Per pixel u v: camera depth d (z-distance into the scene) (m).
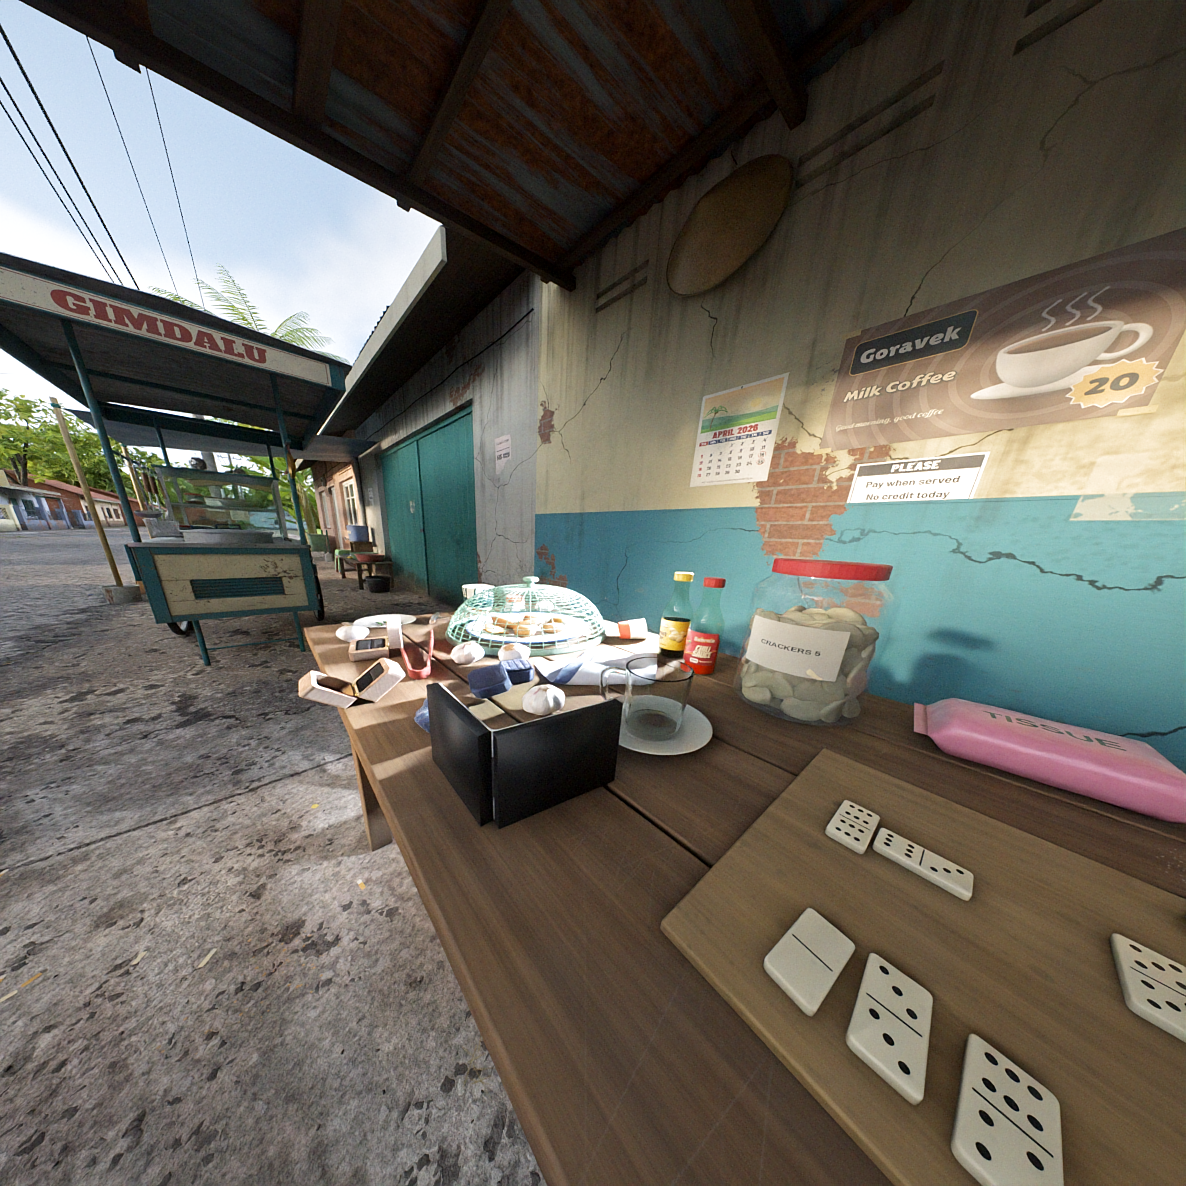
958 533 0.874
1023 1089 0.132
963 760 0.364
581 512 1.864
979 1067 0.138
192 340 1.418
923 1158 0.120
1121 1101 0.134
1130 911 0.207
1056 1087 0.137
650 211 1.324
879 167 0.874
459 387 2.628
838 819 0.260
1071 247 0.700
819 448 1.058
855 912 0.200
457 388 2.653
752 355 1.150
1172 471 0.662
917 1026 0.149
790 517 1.142
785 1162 0.122
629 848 0.243
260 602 1.928
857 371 0.965
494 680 0.450
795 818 0.268
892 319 0.901
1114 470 0.705
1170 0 0.596
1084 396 0.716
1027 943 0.188
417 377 3.167
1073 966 0.178
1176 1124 0.129
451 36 0.839
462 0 0.781
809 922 0.188
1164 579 0.683
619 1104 0.133
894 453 0.939
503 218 1.346
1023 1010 0.160
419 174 1.131
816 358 1.028
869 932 0.190
